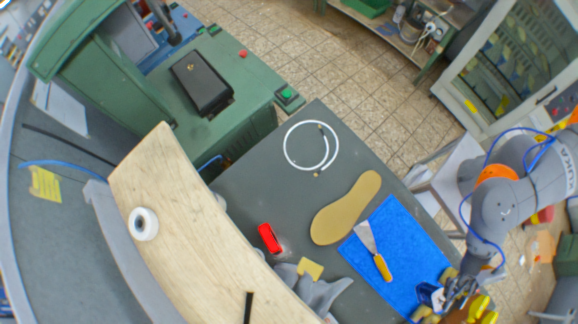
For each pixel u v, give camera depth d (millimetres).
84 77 355
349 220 604
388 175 648
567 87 449
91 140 532
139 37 598
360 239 587
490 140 1373
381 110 1709
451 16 1000
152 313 177
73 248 241
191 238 257
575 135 153
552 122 682
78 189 357
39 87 275
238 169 656
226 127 788
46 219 198
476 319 438
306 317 226
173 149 295
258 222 609
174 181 280
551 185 192
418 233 586
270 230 563
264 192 635
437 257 559
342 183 642
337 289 527
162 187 277
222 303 230
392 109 1714
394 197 622
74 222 286
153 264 242
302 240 593
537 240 1191
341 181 644
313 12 2108
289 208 621
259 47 1929
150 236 241
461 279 337
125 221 259
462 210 787
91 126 569
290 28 2014
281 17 2080
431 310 473
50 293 114
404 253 569
